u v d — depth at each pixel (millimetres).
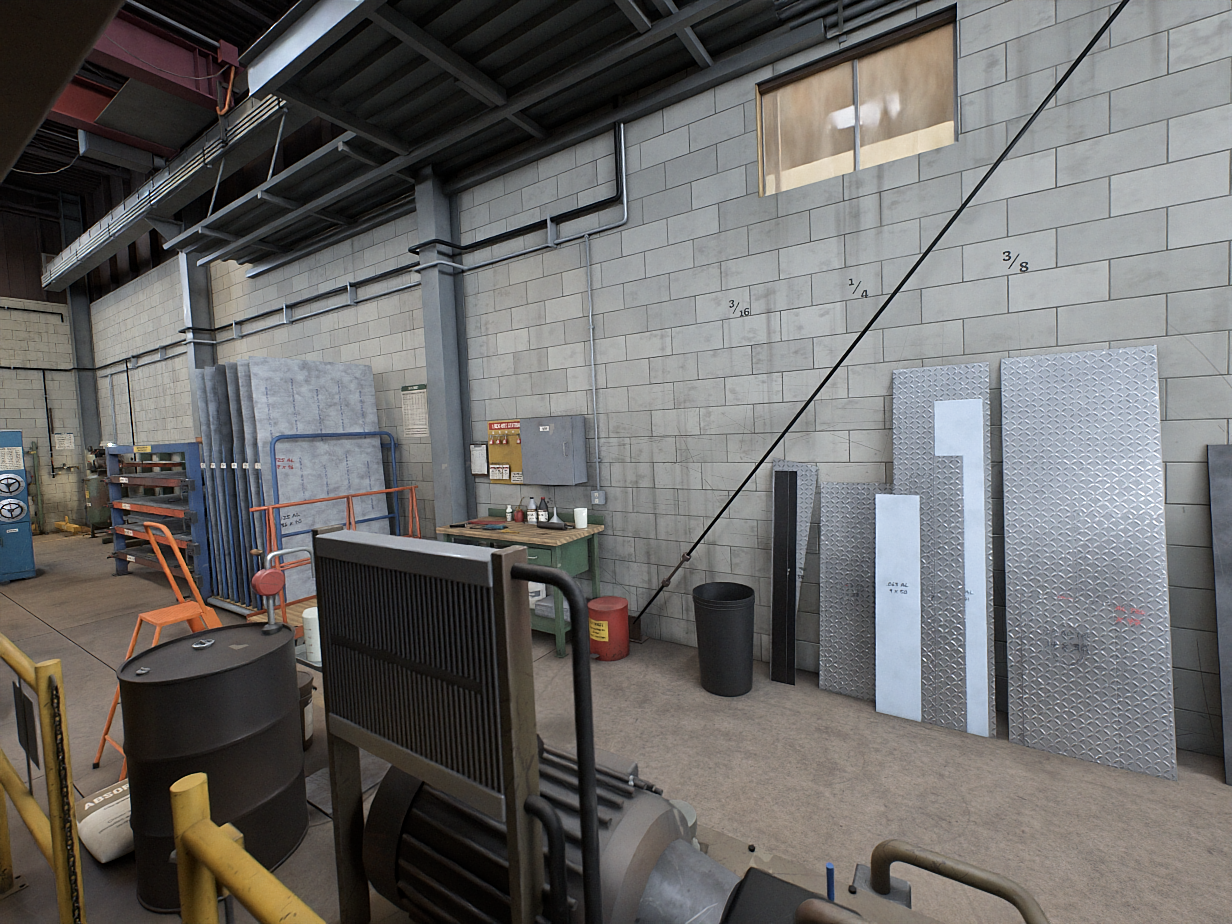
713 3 2943
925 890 1879
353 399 5636
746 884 792
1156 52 2469
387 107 4009
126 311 10310
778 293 3486
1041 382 2756
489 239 4774
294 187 5187
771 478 3592
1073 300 2686
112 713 2859
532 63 3541
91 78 7088
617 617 3829
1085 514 2611
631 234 4061
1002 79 2783
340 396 5518
